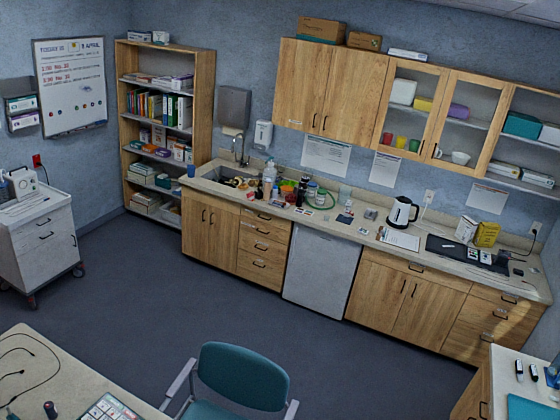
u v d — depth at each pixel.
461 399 2.213
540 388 1.745
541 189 2.409
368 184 3.159
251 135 3.442
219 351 1.743
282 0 2.849
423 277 2.614
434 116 2.434
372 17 2.637
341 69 2.567
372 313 2.918
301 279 3.088
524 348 2.460
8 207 2.598
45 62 2.788
